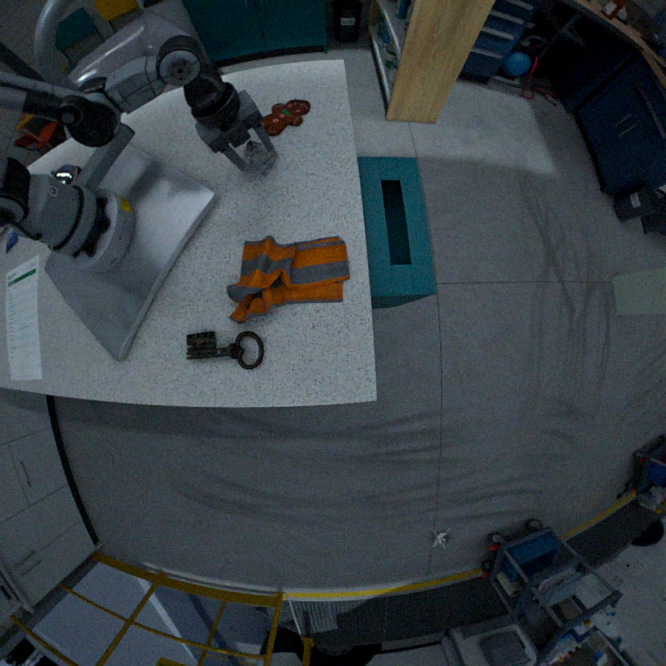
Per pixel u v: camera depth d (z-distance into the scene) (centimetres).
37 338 35.7
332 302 35.7
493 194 127.8
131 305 34.0
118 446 127.8
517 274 127.8
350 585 127.8
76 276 34.0
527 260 127.8
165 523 127.8
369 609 128.2
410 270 42.8
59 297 35.8
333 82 35.8
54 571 72.2
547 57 116.2
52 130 100.6
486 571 117.5
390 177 42.8
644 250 127.8
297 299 35.7
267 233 35.8
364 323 35.8
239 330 35.8
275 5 83.6
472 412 127.8
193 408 127.8
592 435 127.8
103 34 78.2
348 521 127.8
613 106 85.8
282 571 127.8
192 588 121.8
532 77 127.8
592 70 84.1
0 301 35.8
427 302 127.8
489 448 127.8
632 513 127.9
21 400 96.7
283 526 127.8
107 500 127.8
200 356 34.3
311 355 35.8
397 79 95.1
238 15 85.9
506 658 78.2
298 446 127.8
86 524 122.9
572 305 127.8
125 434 127.8
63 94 9.7
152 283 34.0
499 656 82.2
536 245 127.8
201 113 20.2
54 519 93.9
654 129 63.7
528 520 127.8
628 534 128.1
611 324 127.8
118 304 34.0
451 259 127.8
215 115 20.3
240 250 35.8
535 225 127.8
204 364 35.8
